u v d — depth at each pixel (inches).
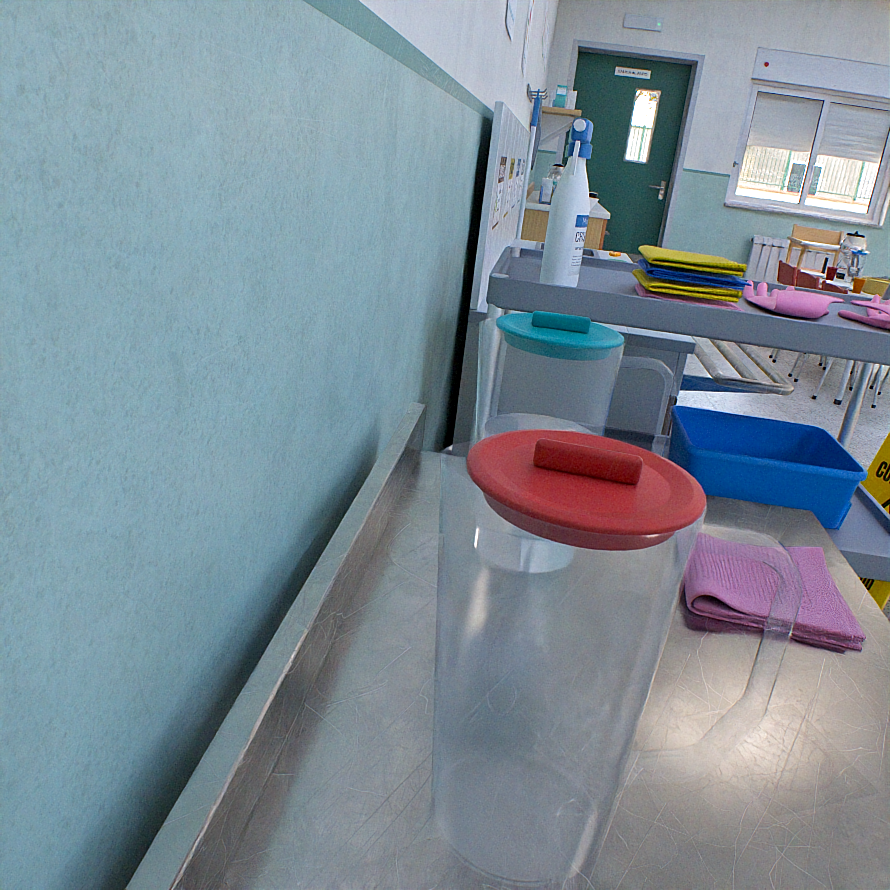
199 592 17.00
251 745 15.13
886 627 26.21
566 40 247.27
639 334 65.33
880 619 26.69
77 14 9.53
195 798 13.56
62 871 12.48
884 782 19.02
